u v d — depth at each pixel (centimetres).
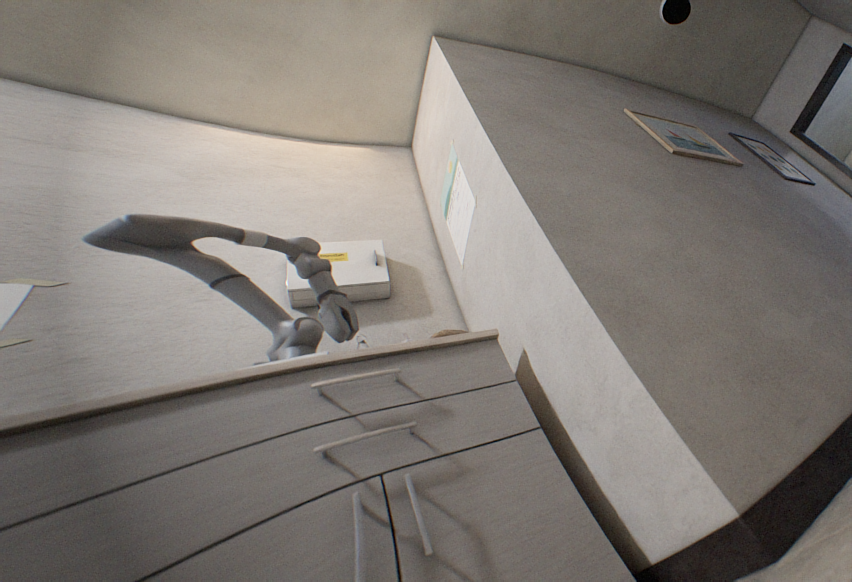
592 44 242.7
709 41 294.1
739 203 172.0
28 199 111.3
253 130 162.5
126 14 136.2
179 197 124.5
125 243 73.7
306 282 111.1
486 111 132.3
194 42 142.6
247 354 96.6
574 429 92.5
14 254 100.8
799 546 53.0
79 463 54.8
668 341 85.2
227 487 55.3
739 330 100.0
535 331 101.5
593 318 81.9
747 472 66.9
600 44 246.0
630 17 242.8
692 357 84.7
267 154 155.5
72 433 56.6
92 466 54.8
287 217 135.4
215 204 127.1
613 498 84.2
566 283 88.3
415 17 168.8
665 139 192.3
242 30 144.4
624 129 180.8
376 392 74.9
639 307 89.5
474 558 60.9
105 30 137.1
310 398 67.0
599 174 132.1
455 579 57.3
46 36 135.9
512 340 113.2
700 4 263.6
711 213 149.1
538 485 78.8
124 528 51.7
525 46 217.1
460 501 67.6
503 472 77.2
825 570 36.4
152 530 51.9
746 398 82.1
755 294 117.6
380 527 57.9
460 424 80.6
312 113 169.3
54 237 105.5
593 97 201.8
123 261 104.9
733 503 60.4
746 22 298.7
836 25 313.1
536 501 75.6
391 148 204.4
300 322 78.0
